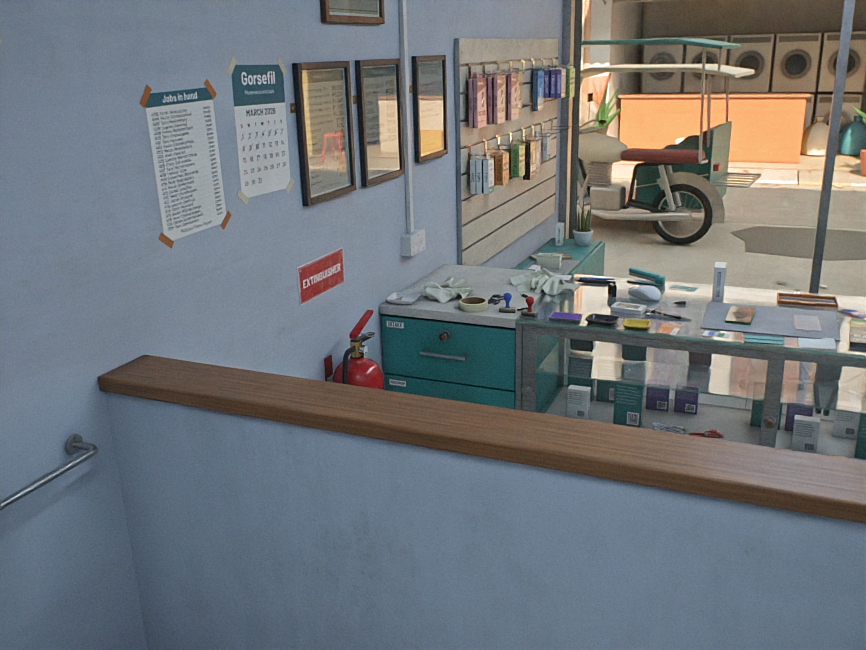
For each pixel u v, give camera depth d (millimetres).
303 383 1494
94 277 1525
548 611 1323
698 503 1164
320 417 1369
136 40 1562
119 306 1591
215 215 1831
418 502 1360
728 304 2523
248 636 1627
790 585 1147
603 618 1285
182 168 1716
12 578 1423
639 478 1172
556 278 2740
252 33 1889
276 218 2054
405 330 2620
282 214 2077
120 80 1535
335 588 1494
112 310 1575
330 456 1405
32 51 1353
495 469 1281
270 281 2058
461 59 3020
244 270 1953
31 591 1464
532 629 1346
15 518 1416
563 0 4271
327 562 1483
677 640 1245
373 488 1389
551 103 4194
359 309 2516
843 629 1135
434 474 1330
